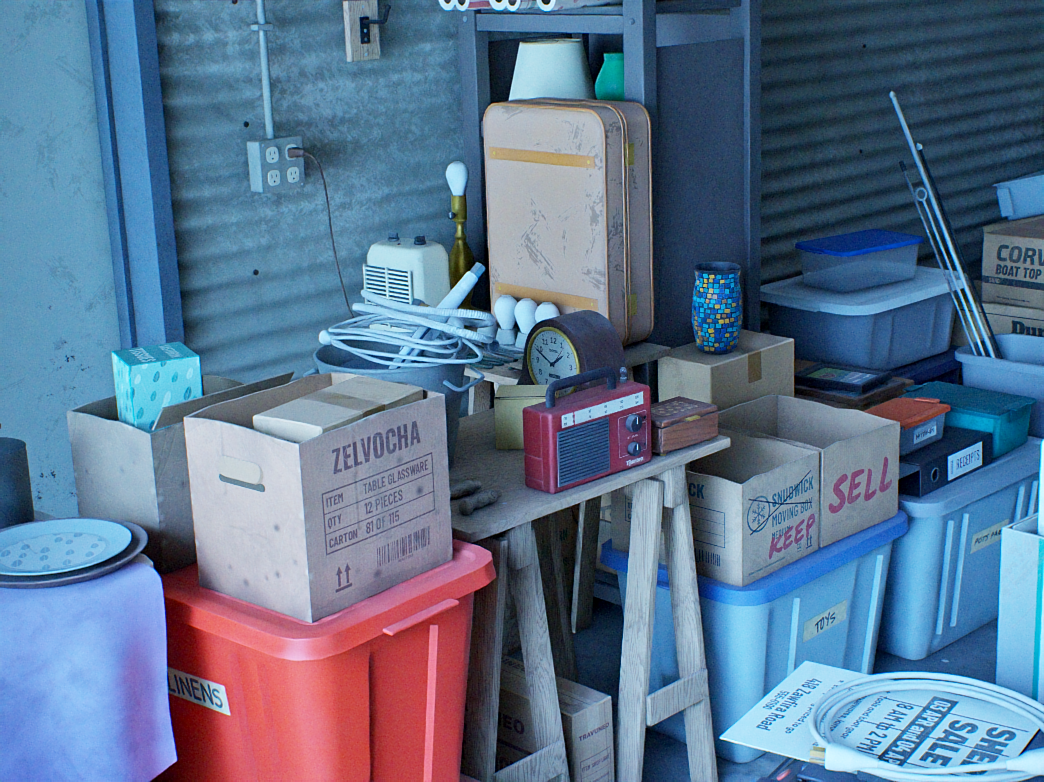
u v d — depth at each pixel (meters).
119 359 2.551
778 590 3.311
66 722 2.242
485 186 4.165
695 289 3.829
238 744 2.491
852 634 3.648
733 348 3.852
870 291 4.798
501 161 3.822
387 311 2.897
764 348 3.888
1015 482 3.990
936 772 1.592
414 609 2.416
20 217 3.566
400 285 3.845
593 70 4.347
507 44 4.185
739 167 4.015
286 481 2.304
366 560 2.409
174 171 3.640
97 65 3.602
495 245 3.898
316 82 3.864
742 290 4.105
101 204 3.698
